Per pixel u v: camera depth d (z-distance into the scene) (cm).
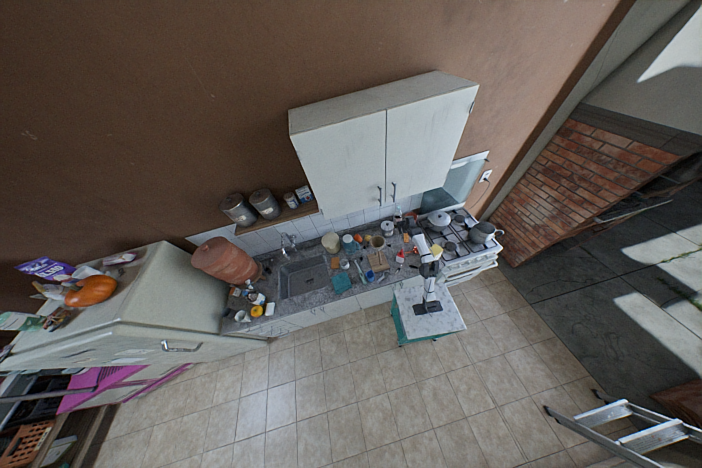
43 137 70.4
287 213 114.1
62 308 90.7
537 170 157.4
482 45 82.8
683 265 186.6
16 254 105.4
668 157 95.5
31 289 129.0
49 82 60.5
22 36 52.9
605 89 111.7
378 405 157.3
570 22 84.5
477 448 134.9
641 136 101.5
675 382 139.8
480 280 208.2
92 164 81.0
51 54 56.5
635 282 183.9
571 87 111.2
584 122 121.4
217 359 182.4
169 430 168.5
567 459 126.0
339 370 176.7
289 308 136.7
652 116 97.1
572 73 104.3
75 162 78.9
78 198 90.4
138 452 162.4
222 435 160.8
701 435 95.2
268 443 153.3
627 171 109.9
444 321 116.1
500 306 189.1
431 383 160.7
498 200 196.4
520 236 190.6
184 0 54.9
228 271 119.9
